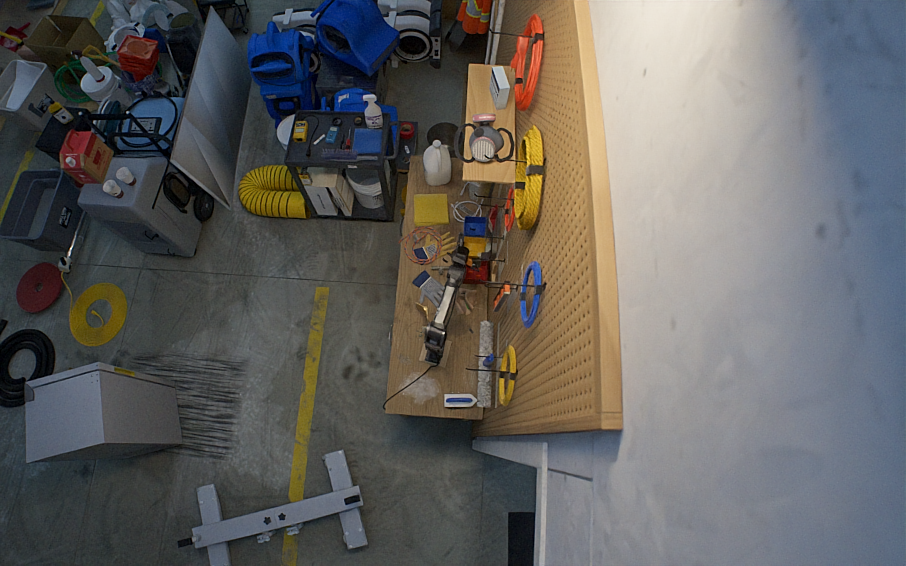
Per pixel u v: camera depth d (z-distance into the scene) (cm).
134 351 321.7
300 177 283.9
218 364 319.8
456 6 436.2
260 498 290.9
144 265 344.1
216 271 342.9
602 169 75.6
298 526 274.4
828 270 28.2
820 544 26.7
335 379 317.7
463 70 407.7
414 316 244.3
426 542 283.8
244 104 387.3
